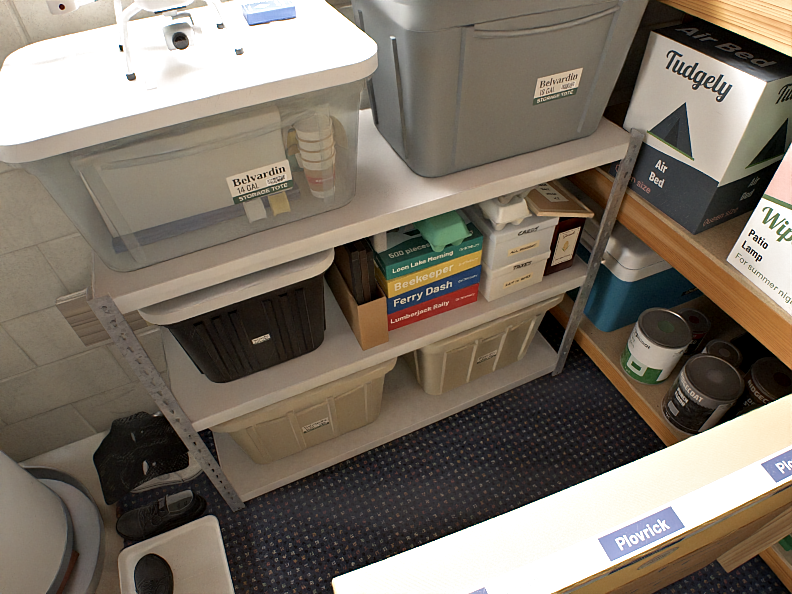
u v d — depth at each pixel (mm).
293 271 1032
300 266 1037
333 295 1454
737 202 1157
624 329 1741
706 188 1087
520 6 849
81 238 1256
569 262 1477
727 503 762
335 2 1138
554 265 1457
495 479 1596
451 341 1420
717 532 882
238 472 1559
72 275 1313
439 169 1063
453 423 1737
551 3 868
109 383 1615
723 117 993
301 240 960
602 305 1672
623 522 752
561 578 702
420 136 1000
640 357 1531
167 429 1680
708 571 1380
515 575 708
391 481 1604
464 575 711
